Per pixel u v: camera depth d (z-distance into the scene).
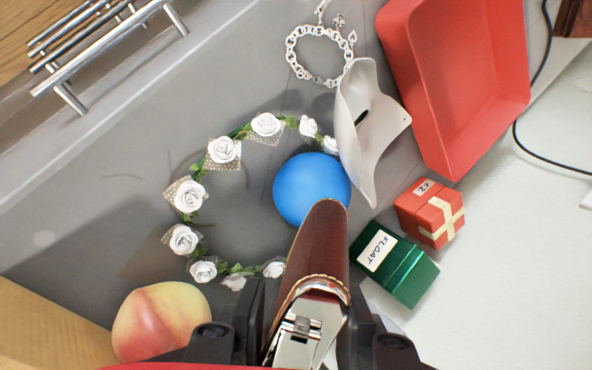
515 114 0.524
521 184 0.560
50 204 0.291
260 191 0.394
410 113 0.459
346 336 0.130
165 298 0.323
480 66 0.514
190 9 0.472
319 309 0.128
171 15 0.380
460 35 0.470
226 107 0.341
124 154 0.308
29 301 0.292
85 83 0.463
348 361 0.122
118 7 0.491
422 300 0.513
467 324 0.467
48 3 0.873
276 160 0.391
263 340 0.461
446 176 0.497
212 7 0.426
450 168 0.478
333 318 0.129
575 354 0.401
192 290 0.344
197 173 0.330
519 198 0.547
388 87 0.440
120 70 0.425
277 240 0.431
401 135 0.482
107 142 0.297
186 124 0.327
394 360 0.101
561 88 0.646
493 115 0.539
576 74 0.651
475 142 0.523
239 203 0.386
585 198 0.495
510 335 0.439
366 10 0.385
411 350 0.107
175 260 0.369
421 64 0.451
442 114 0.507
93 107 0.373
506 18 0.463
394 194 0.517
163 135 0.319
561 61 0.633
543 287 0.457
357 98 0.388
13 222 0.282
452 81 0.494
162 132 0.318
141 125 0.307
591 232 0.473
